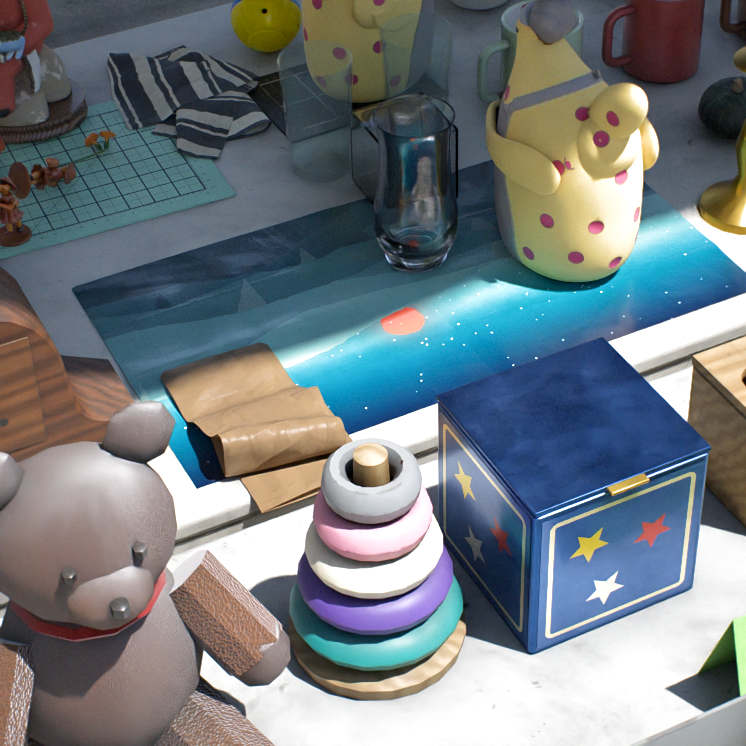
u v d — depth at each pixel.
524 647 1.300
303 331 1.585
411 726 1.248
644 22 1.851
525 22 1.556
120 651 1.130
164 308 1.618
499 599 1.312
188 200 1.746
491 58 1.943
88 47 1.985
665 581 1.316
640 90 1.478
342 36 1.802
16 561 1.065
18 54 1.767
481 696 1.267
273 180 1.773
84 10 3.597
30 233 1.706
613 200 1.552
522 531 1.233
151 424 1.088
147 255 1.683
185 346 1.575
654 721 1.245
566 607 1.279
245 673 1.174
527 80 1.561
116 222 1.721
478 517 1.299
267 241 1.693
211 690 1.210
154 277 1.654
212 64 1.899
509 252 1.669
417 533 1.213
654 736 1.070
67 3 3.622
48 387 1.371
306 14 1.816
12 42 1.757
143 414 1.084
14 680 1.117
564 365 1.323
